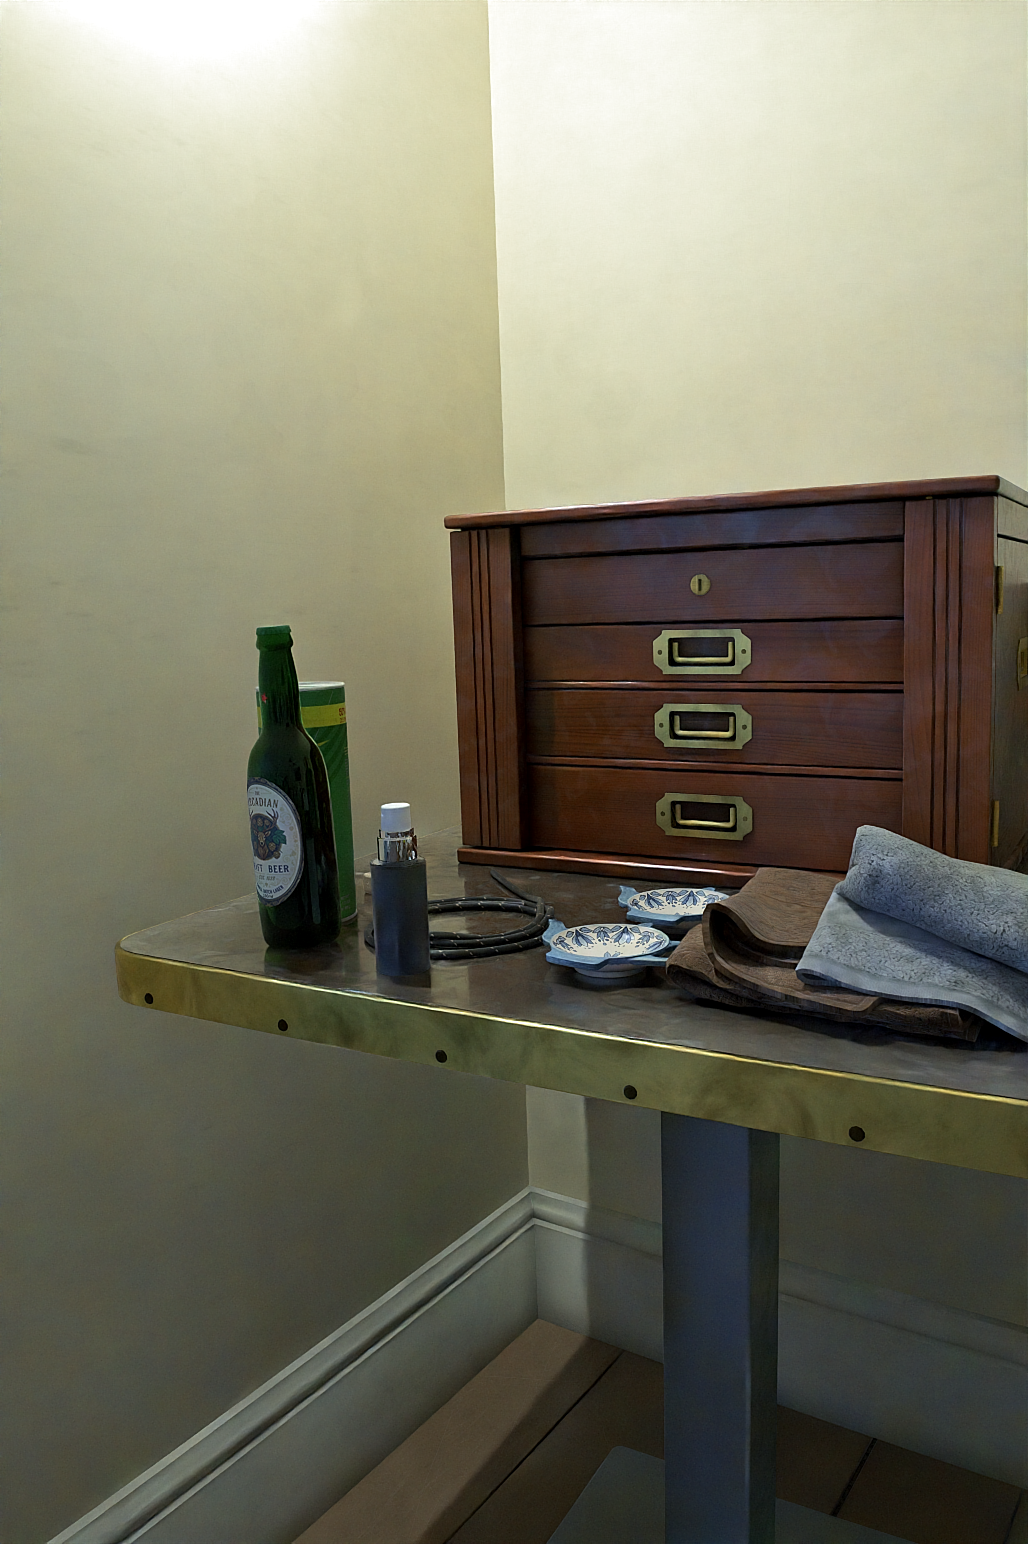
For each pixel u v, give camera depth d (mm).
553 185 1392
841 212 1208
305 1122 1247
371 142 1252
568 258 1395
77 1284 1016
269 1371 1218
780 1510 1231
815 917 736
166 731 1070
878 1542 1179
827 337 1235
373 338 1272
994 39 1101
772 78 1228
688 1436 1010
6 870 943
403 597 1337
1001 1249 1259
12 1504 967
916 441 1199
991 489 808
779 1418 1393
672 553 956
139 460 1029
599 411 1400
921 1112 556
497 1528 1238
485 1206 1536
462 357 1404
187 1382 1125
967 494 828
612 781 1012
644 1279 1507
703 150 1282
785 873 800
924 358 1182
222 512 1111
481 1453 1355
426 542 1366
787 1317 1396
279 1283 1225
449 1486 1303
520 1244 1572
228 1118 1155
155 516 1047
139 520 1033
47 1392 993
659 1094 626
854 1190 1349
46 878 974
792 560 907
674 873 969
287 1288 1235
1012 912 622
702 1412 1000
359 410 1260
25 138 918
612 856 1017
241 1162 1173
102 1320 1039
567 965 720
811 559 900
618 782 1009
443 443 1383
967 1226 1278
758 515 909
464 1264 1476
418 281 1330
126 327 1010
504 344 1462
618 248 1356
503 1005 691
